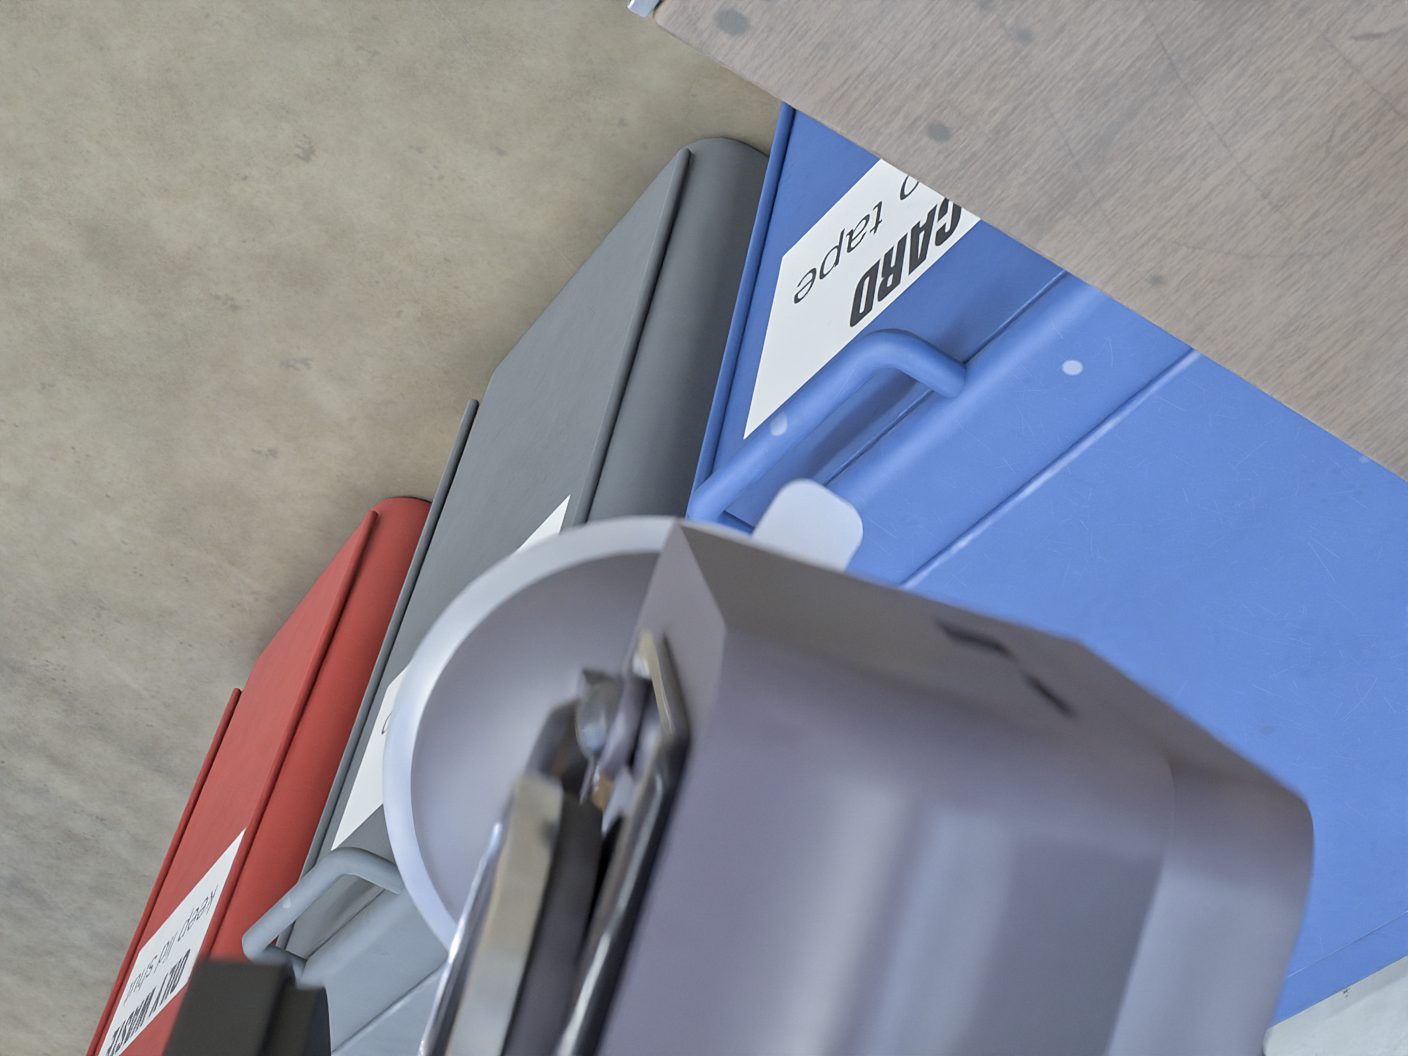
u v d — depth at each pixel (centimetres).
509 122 169.3
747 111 164.2
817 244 121.7
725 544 14.9
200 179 179.2
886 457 95.0
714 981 9.9
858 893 10.0
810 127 135.3
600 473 139.5
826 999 9.9
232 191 179.4
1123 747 10.5
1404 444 55.2
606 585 21.7
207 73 171.7
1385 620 94.3
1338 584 93.3
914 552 97.7
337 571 200.7
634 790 10.9
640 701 11.8
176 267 186.4
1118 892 10.0
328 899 143.2
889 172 117.5
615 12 160.6
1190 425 88.9
